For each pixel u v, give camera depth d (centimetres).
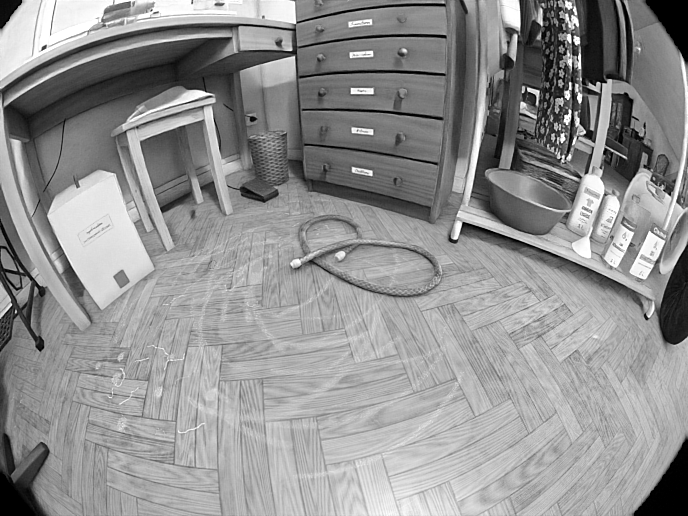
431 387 37.7
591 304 45.1
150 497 17.7
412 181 76.3
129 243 57.0
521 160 93.7
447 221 83.6
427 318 50.5
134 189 76.1
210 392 37.5
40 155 43.4
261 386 39.4
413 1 42.3
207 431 31.2
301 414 35.3
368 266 65.6
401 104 64.3
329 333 49.0
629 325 34.2
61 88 32.2
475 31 60.6
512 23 28.2
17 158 32.0
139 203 80.0
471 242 72.7
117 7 32.9
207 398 36.4
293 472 26.9
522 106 85.7
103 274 50.8
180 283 61.8
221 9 55.6
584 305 45.5
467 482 22.4
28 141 32.7
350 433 32.4
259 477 25.8
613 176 214.9
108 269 52.1
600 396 24.4
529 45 45.2
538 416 27.8
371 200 92.6
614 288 47.2
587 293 48.7
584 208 56.2
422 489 23.2
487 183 116.8
